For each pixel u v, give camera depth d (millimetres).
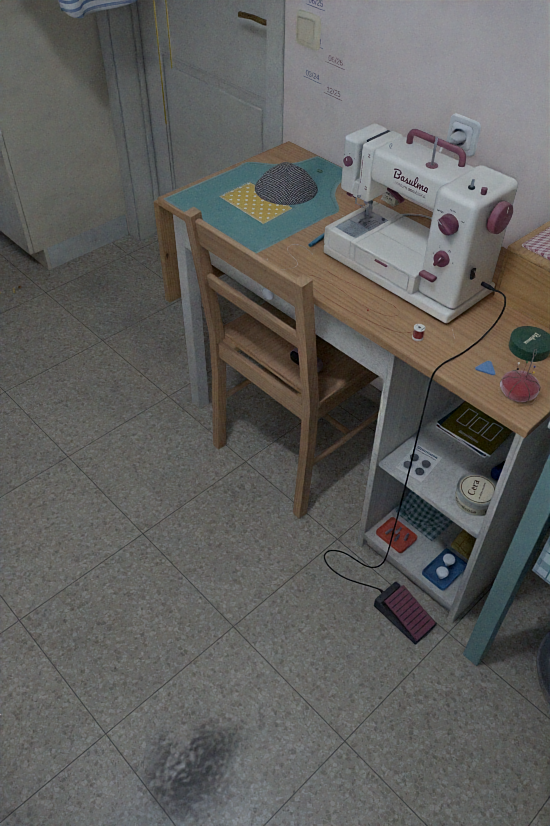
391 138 1541
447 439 1865
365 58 1800
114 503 2177
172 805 1606
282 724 1732
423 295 1580
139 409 2450
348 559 2053
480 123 1654
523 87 1537
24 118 2574
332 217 1852
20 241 2900
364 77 1831
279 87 2053
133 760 1671
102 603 1946
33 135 2632
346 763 1673
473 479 1720
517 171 1646
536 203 1651
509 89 1562
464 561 1956
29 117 2585
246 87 2338
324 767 1666
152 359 2625
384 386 1628
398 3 1656
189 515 2150
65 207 2891
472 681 1812
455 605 1865
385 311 1587
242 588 1984
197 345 2261
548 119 1531
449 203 1398
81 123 2741
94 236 3067
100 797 1615
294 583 1997
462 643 1882
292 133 2125
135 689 1785
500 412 1378
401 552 1982
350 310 1588
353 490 2224
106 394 2498
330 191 1940
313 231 1805
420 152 1498
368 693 1787
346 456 2318
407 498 2078
